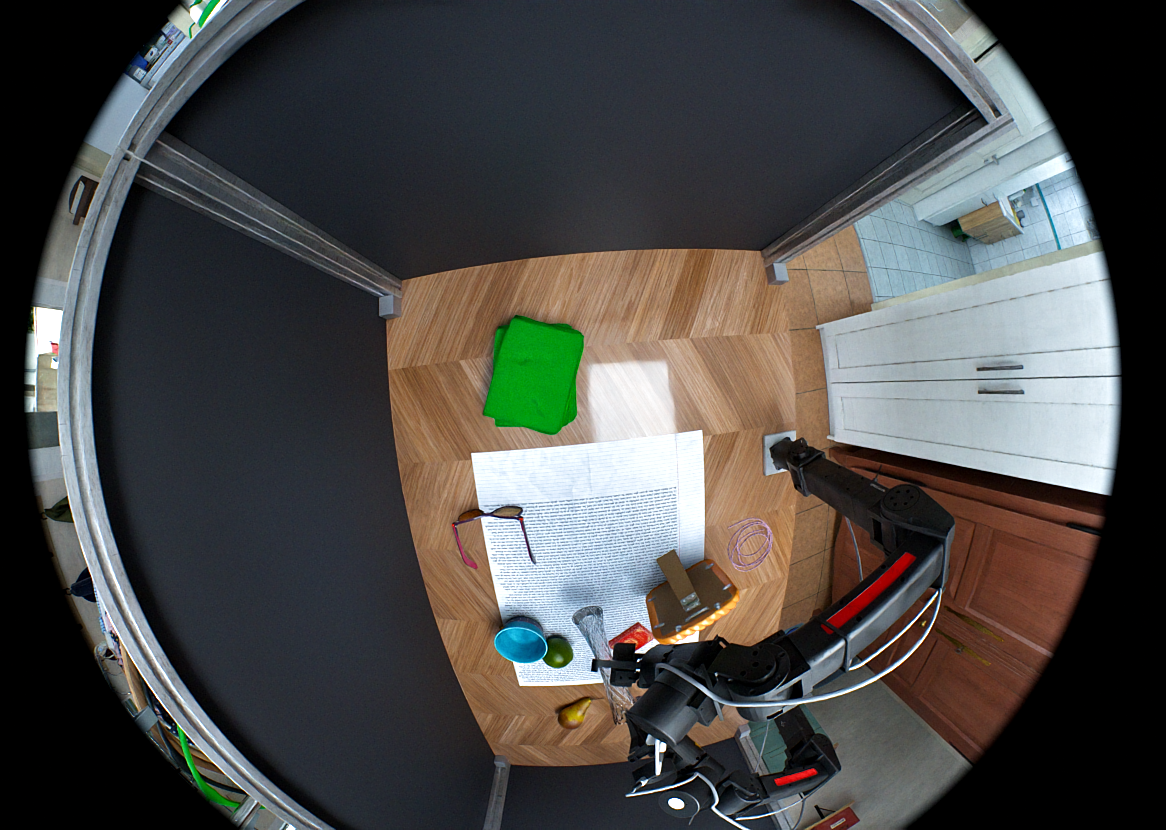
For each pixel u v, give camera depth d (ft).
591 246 1.898
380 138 0.731
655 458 1.996
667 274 1.998
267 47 0.212
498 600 1.996
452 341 1.998
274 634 0.653
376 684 1.092
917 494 0.703
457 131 0.804
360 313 1.679
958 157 0.381
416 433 1.998
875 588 0.584
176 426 0.485
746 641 1.998
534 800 1.486
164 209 0.330
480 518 1.998
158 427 0.409
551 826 1.132
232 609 0.515
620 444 1.996
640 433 1.998
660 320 1.998
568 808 1.381
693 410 1.998
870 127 0.598
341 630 1.039
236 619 0.512
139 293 0.311
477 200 1.248
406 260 1.704
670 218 1.566
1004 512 1.066
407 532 1.944
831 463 1.355
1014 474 1.010
